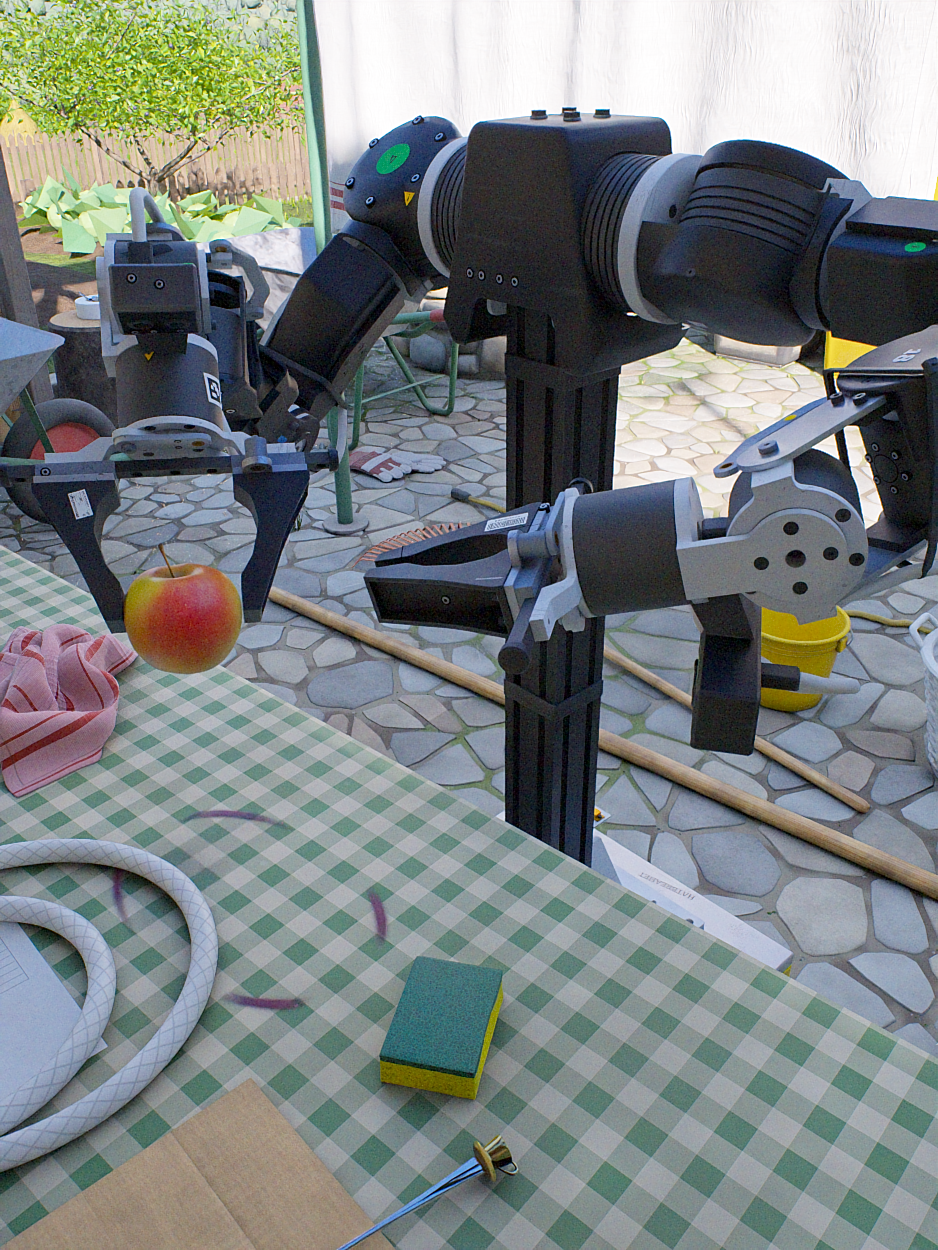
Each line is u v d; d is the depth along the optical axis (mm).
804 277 588
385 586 512
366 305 800
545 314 750
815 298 591
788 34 1595
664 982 690
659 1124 601
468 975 667
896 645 2528
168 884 754
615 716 2287
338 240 808
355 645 2572
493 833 820
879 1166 577
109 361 588
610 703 2328
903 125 1545
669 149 719
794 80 1621
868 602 2719
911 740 2202
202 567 561
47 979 699
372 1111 611
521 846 807
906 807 2010
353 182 824
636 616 2680
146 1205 559
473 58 1963
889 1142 590
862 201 592
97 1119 598
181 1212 556
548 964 705
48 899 764
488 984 661
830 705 2311
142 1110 613
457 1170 566
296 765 899
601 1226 551
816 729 2231
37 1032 662
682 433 3876
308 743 927
